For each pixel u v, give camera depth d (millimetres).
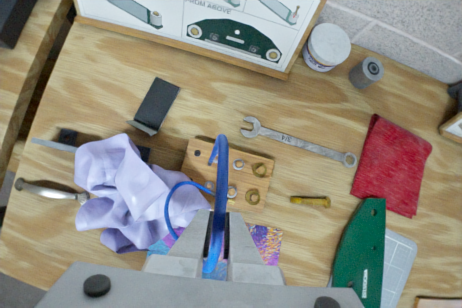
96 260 420
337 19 492
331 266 468
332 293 60
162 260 76
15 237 405
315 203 464
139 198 337
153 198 343
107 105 454
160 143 458
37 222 414
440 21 402
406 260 484
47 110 439
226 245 100
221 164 126
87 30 466
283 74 487
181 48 472
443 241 504
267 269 78
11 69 439
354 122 509
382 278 459
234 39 449
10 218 408
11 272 396
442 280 494
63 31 842
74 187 430
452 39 430
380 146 503
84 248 419
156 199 347
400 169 504
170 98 461
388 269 477
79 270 57
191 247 90
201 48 474
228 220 121
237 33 437
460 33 406
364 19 468
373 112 518
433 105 542
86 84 454
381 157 501
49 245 412
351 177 494
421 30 442
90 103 451
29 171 423
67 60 455
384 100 525
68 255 414
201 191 432
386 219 493
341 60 463
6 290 1144
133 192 335
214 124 474
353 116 511
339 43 467
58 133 437
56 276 407
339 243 475
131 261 427
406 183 501
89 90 453
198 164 437
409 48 503
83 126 444
